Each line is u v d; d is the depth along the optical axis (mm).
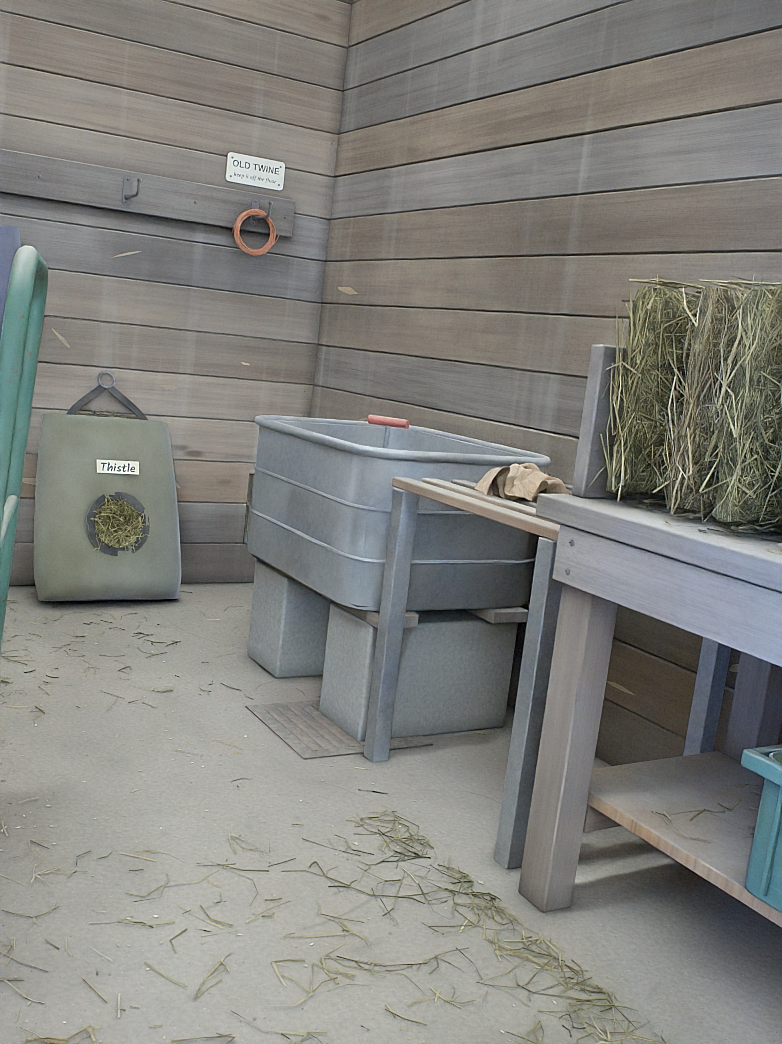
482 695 2461
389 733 2226
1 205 3040
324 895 1662
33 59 3002
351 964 1483
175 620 3114
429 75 3024
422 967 1494
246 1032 1309
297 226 3507
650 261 2256
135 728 2256
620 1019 1420
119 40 3108
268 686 2625
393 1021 1365
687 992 1500
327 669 2442
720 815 1642
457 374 2887
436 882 1743
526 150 2633
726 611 1338
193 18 3202
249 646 2835
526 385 2624
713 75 2103
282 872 1719
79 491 3115
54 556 3071
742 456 1388
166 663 2712
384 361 3229
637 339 1564
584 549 1573
